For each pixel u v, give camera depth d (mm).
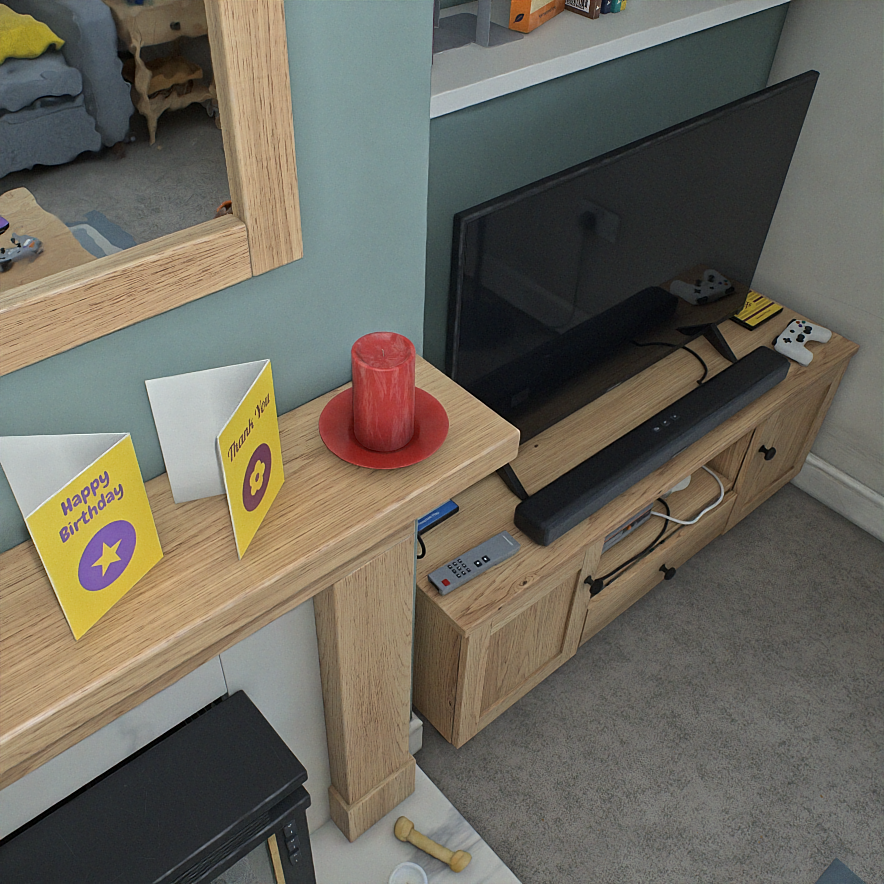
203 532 901
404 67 884
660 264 1747
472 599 1543
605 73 1649
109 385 855
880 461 2261
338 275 979
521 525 1635
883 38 1823
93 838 1082
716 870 1712
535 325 1565
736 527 2363
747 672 2038
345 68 838
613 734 1913
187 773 1146
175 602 837
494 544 1611
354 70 846
